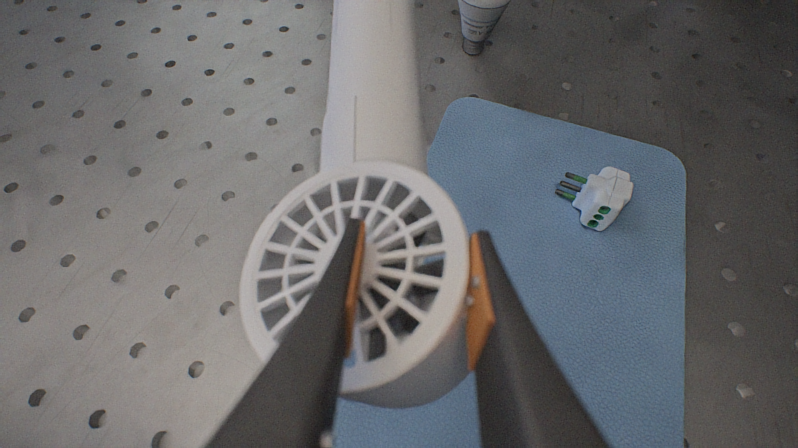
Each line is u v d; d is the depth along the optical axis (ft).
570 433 0.208
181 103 1.540
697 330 1.135
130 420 1.001
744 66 1.707
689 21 1.844
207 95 1.562
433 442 0.977
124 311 1.136
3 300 1.146
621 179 1.196
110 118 1.495
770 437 1.004
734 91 1.620
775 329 1.140
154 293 1.164
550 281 1.188
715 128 1.518
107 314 1.131
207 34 1.744
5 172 1.366
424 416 1.004
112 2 1.846
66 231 1.259
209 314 1.136
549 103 1.570
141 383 1.043
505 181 1.366
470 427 0.994
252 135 1.465
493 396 0.254
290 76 1.622
